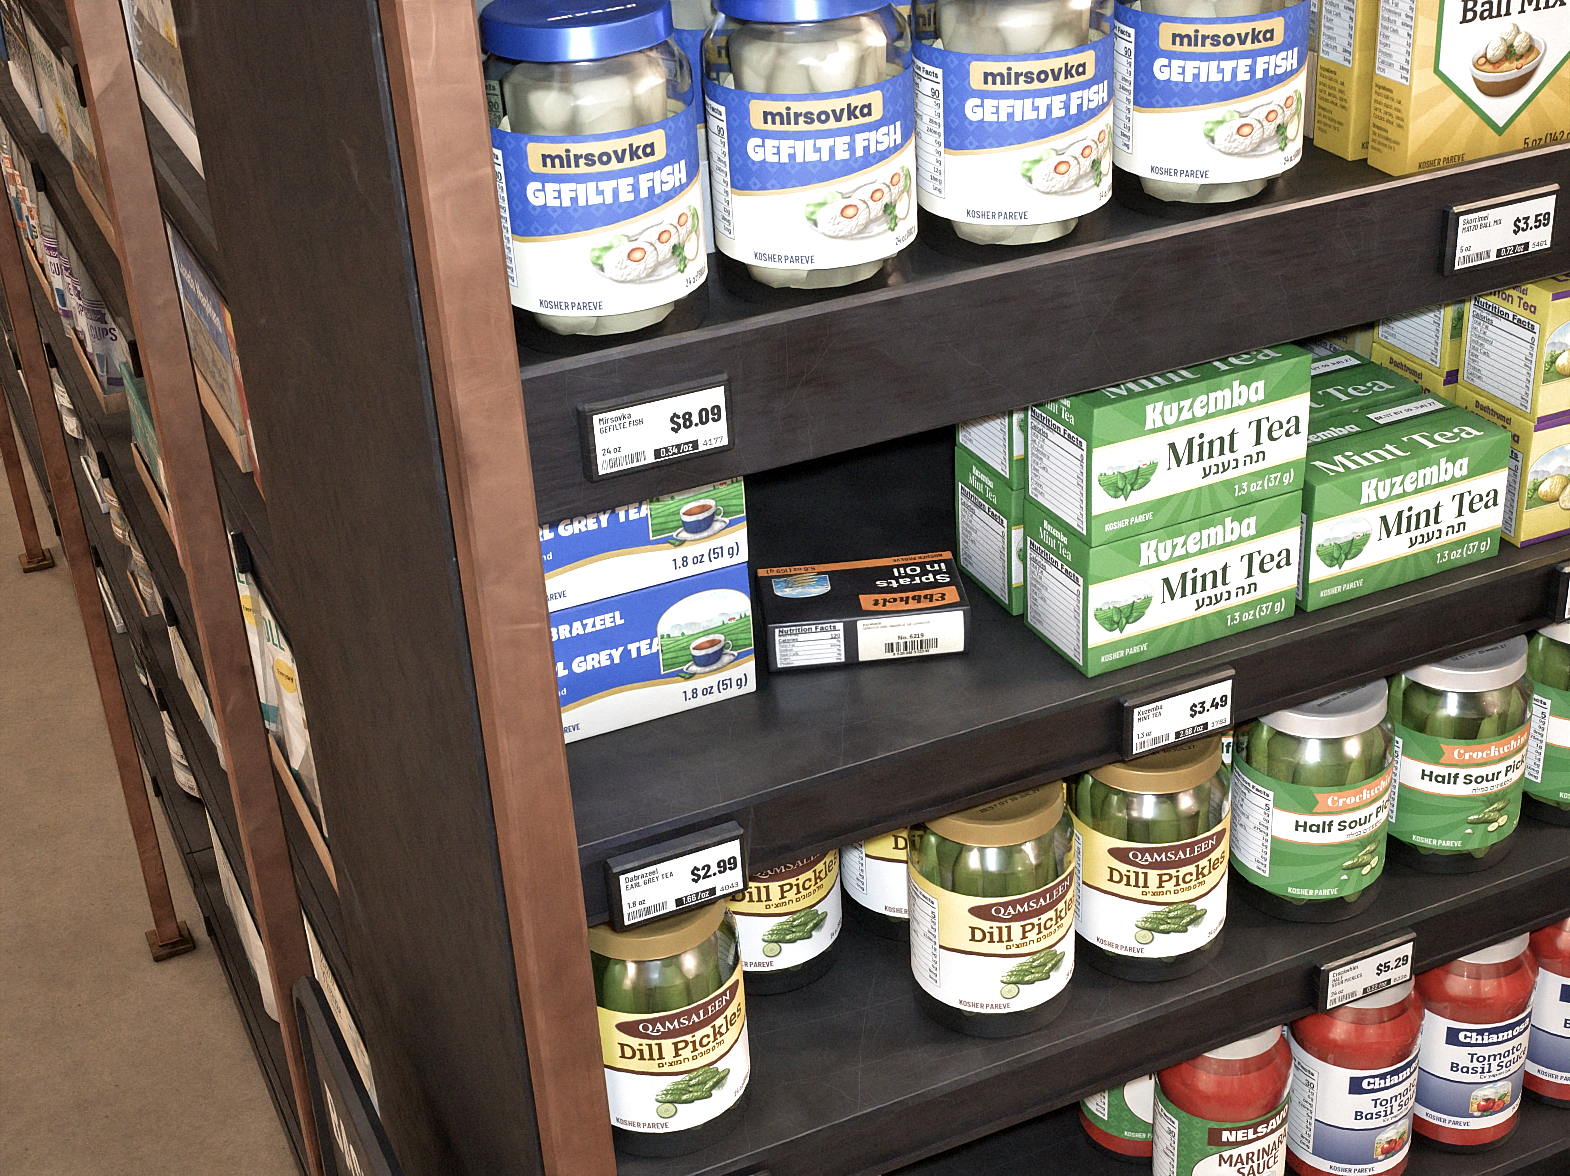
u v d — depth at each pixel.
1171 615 1.137
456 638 0.948
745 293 1.001
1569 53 1.092
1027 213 1.001
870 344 0.964
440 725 1.031
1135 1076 1.247
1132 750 1.129
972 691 1.128
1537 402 1.189
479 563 0.862
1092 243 1.000
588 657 1.086
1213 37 1.008
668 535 1.076
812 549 1.275
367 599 1.129
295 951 1.555
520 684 0.893
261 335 1.234
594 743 1.103
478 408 0.834
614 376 0.917
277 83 1.010
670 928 1.098
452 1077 1.261
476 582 0.867
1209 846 1.224
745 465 0.963
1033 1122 1.509
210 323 1.680
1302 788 1.254
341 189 0.937
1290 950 1.278
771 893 1.231
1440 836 1.320
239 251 1.232
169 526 2.350
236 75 1.103
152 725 3.281
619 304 0.930
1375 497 1.165
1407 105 1.071
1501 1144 1.468
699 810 1.046
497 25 0.894
